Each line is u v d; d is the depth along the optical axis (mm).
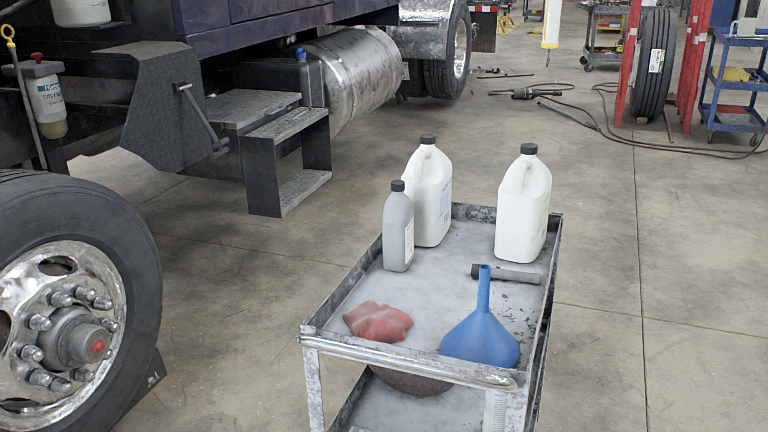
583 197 3955
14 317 1622
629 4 7499
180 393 2283
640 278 3000
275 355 2487
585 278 3002
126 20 2168
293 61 3399
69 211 1768
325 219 3720
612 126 5460
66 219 1763
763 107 5987
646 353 2445
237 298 2899
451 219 1763
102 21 2071
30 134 2399
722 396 2201
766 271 3024
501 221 1488
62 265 1853
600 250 3271
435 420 1482
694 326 2610
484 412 1382
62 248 1821
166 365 2439
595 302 2800
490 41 7784
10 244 1599
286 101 3030
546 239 1631
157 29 2170
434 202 1543
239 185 4287
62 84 2512
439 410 1514
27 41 2422
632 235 3429
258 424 2126
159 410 2199
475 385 1093
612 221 3607
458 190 4112
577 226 3553
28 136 2392
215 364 2440
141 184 4349
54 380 1752
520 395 1060
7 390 1640
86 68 2368
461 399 1549
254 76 3364
